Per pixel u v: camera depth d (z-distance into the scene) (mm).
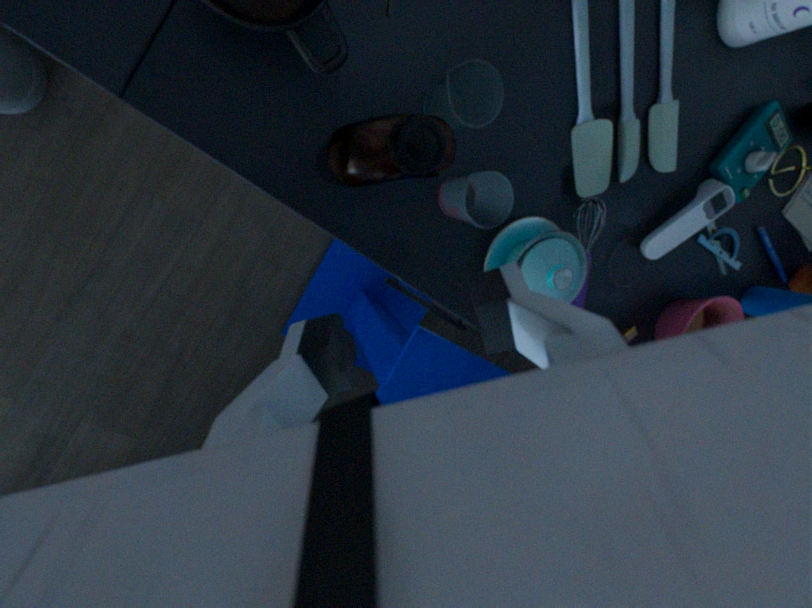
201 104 351
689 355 57
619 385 56
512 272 101
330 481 55
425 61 399
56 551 63
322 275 1336
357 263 1362
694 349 58
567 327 79
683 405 51
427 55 398
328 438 63
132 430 1304
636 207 537
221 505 61
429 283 473
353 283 1378
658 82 490
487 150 447
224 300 1273
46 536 66
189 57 339
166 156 1112
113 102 1041
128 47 325
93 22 314
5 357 1133
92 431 1266
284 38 356
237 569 52
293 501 58
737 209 597
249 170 379
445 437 58
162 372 1279
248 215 1222
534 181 477
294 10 349
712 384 53
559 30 432
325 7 310
